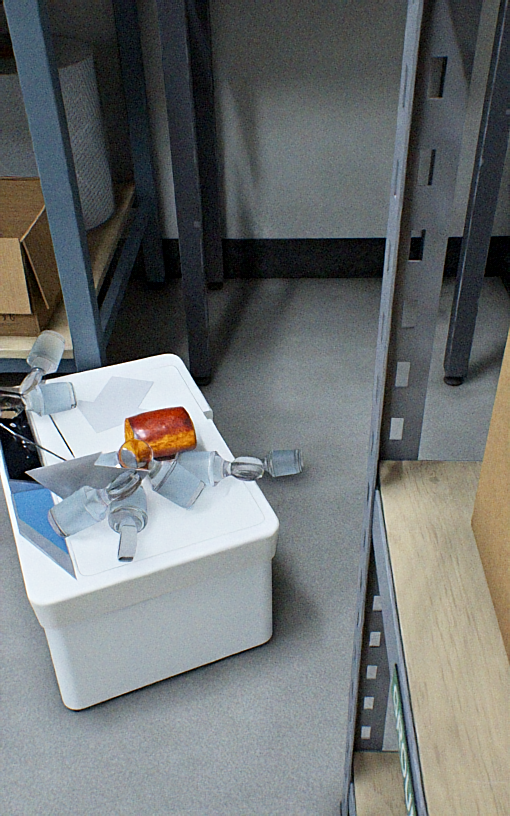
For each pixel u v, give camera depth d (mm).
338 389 1588
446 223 505
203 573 965
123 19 1583
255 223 1895
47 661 1092
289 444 1452
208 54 1615
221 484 1039
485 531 518
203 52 1613
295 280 1961
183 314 1836
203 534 967
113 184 1804
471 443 1447
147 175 1762
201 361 1569
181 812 929
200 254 1432
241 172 1824
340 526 1284
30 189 1386
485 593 512
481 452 1427
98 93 1732
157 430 1017
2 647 1112
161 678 1054
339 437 1466
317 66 1689
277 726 1009
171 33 1221
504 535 474
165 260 1953
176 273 1973
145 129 1704
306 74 1698
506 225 1887
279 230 1904
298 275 1968
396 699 475
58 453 1095
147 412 1051
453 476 601
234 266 1958
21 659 1096
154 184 1789
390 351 562
